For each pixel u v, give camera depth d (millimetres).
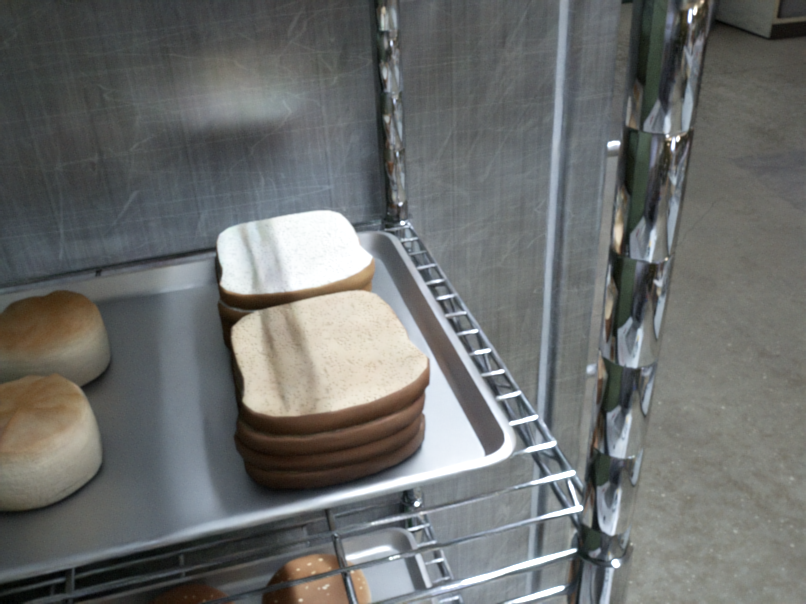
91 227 684
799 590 1782
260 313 487
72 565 376
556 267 856
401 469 443
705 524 1962
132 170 669
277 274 526
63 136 639
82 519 420
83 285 606
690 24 250
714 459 2153
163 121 656
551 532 1075
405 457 444
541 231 818
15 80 608
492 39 699
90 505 428
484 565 1071
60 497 428
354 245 557
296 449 411
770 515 1975
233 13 628
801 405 2325
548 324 901
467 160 753
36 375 463
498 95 728
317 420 404
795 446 2180
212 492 433
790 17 5809
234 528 393
